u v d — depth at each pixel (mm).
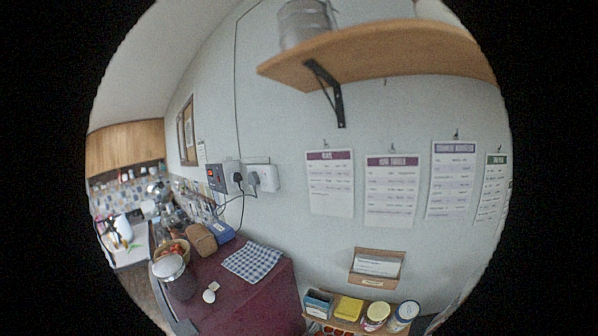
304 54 198
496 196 118
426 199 278
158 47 533
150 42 417
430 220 273
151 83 929
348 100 352
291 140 473
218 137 736
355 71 265
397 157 306
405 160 295
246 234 763
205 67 759
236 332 235
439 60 146
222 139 713
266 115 513
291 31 203
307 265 545
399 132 298
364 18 260
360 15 262
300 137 453
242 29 515
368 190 360
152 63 659
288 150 487
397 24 105
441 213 250
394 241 338
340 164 392
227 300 301
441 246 249
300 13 187
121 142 1294
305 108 425
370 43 159
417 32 101
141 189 1886
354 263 383
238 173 582
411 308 212
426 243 280
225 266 460
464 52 76
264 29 446
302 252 543
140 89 888
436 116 236
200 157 936
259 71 241
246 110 569
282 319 437
